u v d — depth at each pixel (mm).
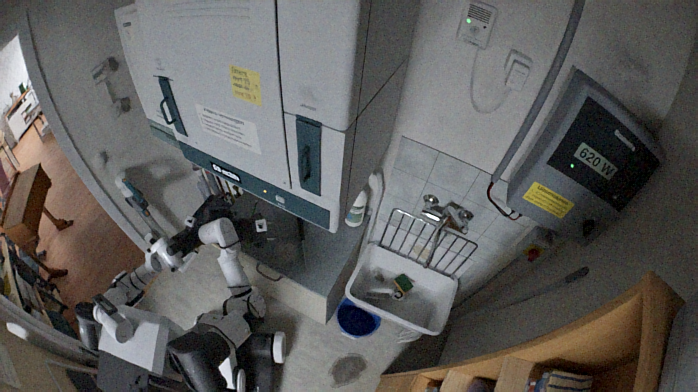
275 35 363
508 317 1048
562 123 468
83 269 1682
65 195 2109
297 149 536
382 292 1358
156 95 898
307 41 356
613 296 442
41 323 743
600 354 277
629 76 348
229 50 419
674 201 267
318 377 1529
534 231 866
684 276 174
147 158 1387
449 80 685
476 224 1026
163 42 464
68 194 2123
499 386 383
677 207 251
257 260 1122
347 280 1669
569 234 646
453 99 721
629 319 189
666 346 87
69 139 796
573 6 343
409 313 1375
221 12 359
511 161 762
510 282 1188
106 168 1107
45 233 1770
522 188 643
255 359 1419
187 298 1739
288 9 324
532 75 546
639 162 368
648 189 397
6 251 731
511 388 377
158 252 813
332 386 1500
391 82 615
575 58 437
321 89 412
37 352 527
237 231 851
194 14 378
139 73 840
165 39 454
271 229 1211
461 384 631
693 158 184
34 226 1118
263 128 539
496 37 529
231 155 676
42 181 1313
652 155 327
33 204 1140
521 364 405
